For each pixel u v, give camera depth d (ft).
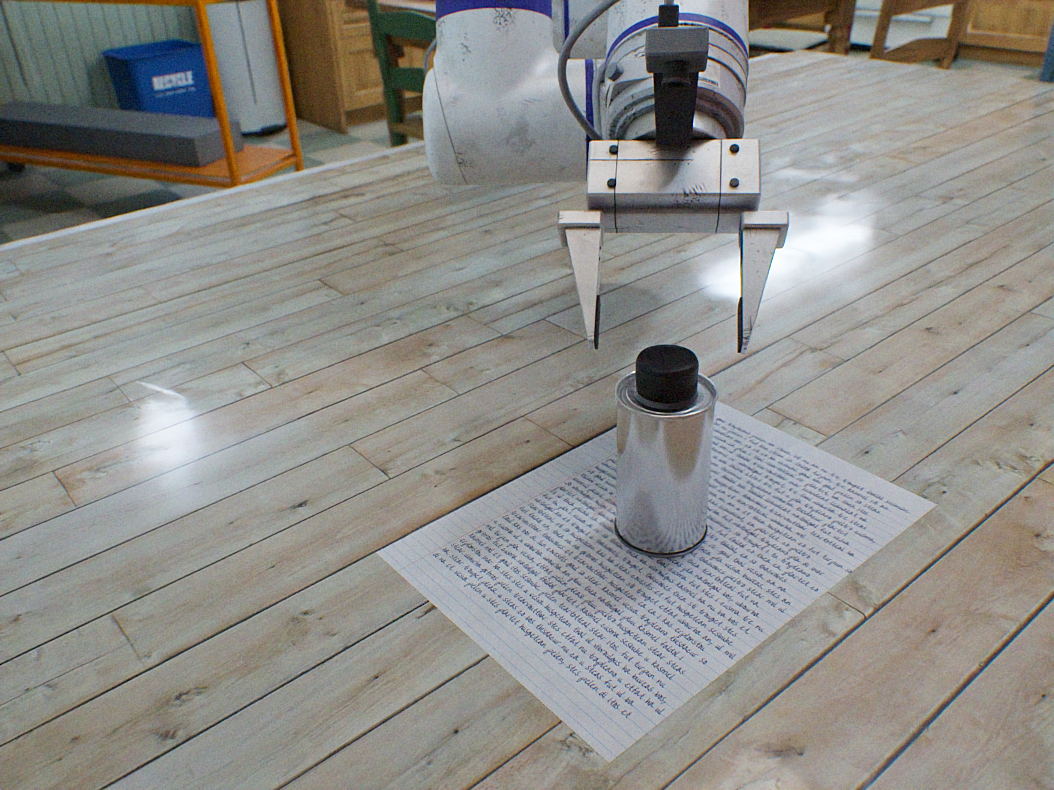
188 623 1.769
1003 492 2.014
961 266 3.060
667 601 1.765
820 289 2.951
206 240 3.565
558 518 1.997
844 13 9.477
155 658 1.695
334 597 1.815
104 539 2.002
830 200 3.664
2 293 3.196
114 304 3.077
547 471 2.150
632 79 1.990
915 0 7.810
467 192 3.938
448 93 2.464
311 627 1.746
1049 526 1.910
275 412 2.432
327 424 2.370
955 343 2.605
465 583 1.832
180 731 1.550
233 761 1.494
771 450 2.186
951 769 1.427
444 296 3.024
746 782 1.422
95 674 1.668
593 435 2.275
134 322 2.949
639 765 1.456
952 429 2.233
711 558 1.866
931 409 2.314
